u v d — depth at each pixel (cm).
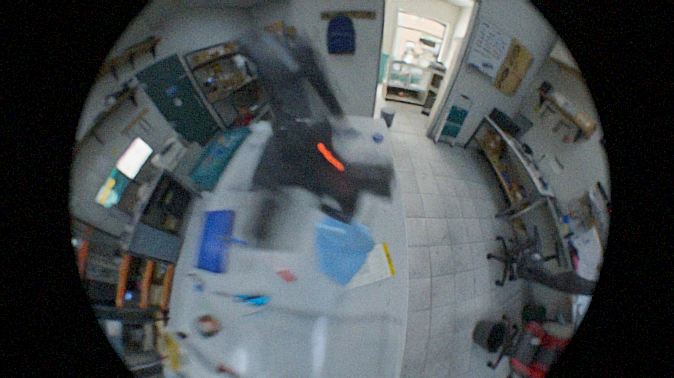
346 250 37.3
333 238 32.4
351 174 12.9
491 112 105.3
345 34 74.9
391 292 31.3
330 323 27.7
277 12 143.1
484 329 46.5
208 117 172.6
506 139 87.6
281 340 24.4
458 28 110.0
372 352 22.5
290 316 28.5
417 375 46.6
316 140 9.8
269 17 151.1
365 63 111.3
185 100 111.3
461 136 166.0
